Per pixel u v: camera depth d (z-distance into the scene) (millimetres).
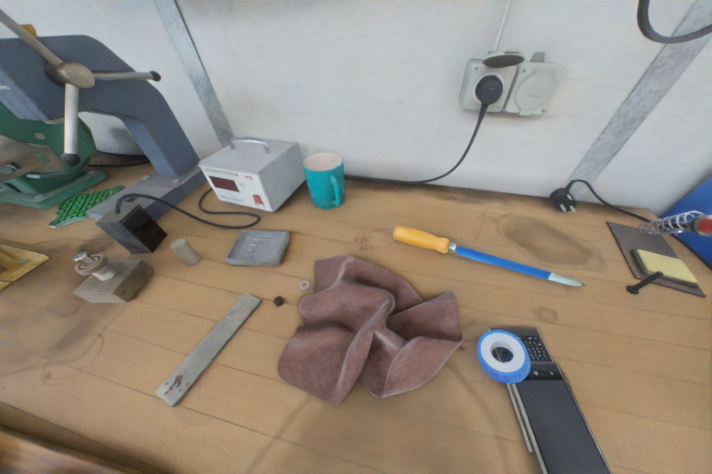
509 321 294
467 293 326
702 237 397
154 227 394
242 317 298
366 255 381
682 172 414
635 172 434
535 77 319
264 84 471
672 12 285
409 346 238
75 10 439
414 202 487
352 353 242
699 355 257
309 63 425
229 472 196
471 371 253
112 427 218
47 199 484
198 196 515
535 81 322
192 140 618
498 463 198
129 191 475
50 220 459
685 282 319
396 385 229
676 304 306
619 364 253
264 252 380
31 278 351
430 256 378
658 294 318
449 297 292
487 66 323
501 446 206
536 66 312
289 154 458
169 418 223
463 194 508
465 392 238
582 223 433
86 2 425
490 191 514
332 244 400
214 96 508
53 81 306
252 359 265
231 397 237
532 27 326
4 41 264
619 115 373
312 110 490
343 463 200
